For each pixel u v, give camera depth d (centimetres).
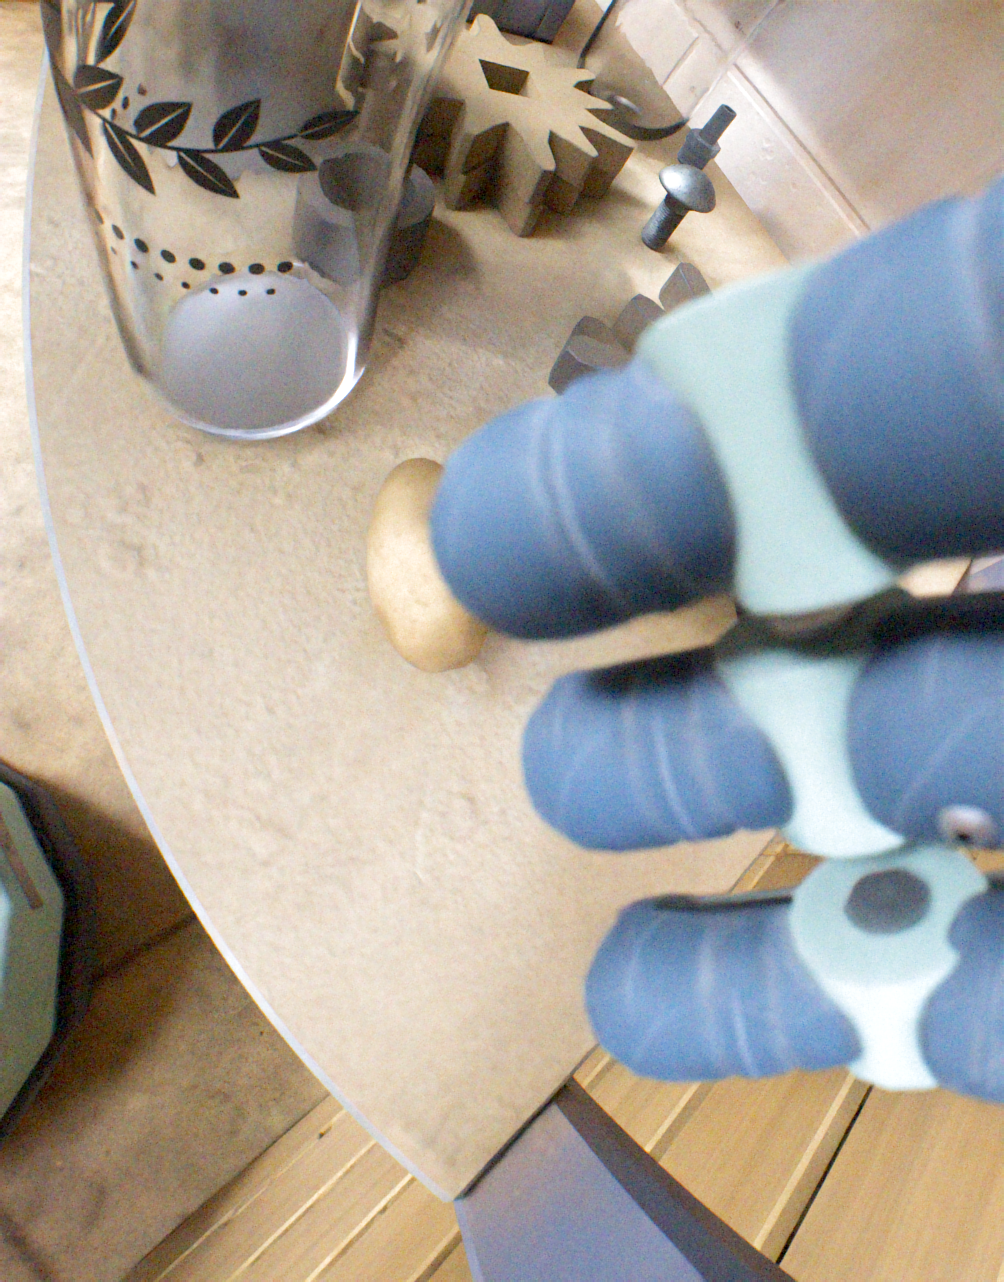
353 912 6.3
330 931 5.8
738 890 47.1
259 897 5.2
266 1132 21.9
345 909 6.2
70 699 30.1
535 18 25.6
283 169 5.2
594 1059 28.0
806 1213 14.2
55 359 5.5
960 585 32.1
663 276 24.8
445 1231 13.3
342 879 6.5
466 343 15.3
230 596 7.4
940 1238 10.3
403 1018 5.7
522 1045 6.8
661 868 11.5
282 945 5.0
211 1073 22.0
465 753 9.9
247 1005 29.0
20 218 36.8
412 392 13.2
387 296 13.7
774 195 36.2
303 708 7.7
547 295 18.9
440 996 6.4
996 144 28.7
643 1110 21.8
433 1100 5.0
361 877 6.8
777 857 51.5
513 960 7.9
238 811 5.7
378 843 7.4
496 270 17.5
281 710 7.3
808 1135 17.3
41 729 26.1
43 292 5.5
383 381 12.6
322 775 7.3
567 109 19.8
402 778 8.5
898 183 32.0
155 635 5.9
